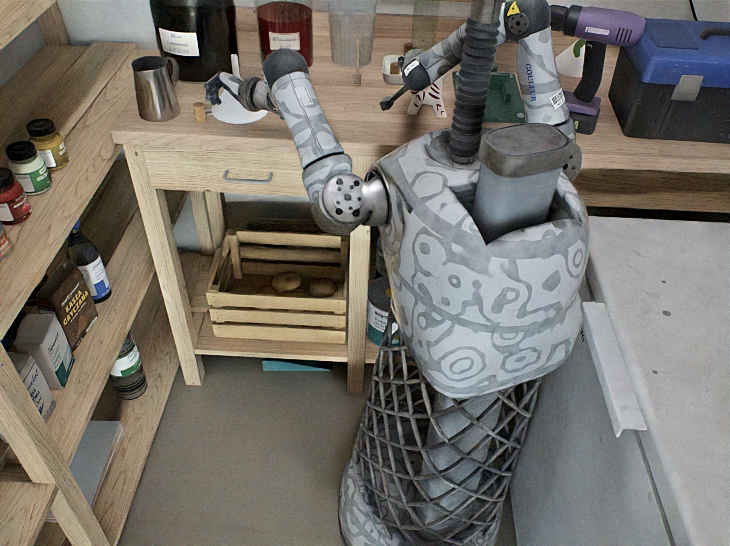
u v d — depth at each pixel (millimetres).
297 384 1916
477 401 1066
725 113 1269
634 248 1106
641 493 869
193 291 2059
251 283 1984
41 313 1307
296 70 953
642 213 2050
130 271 1580
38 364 1244
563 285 823
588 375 1095
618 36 1191
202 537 1564
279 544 1556
